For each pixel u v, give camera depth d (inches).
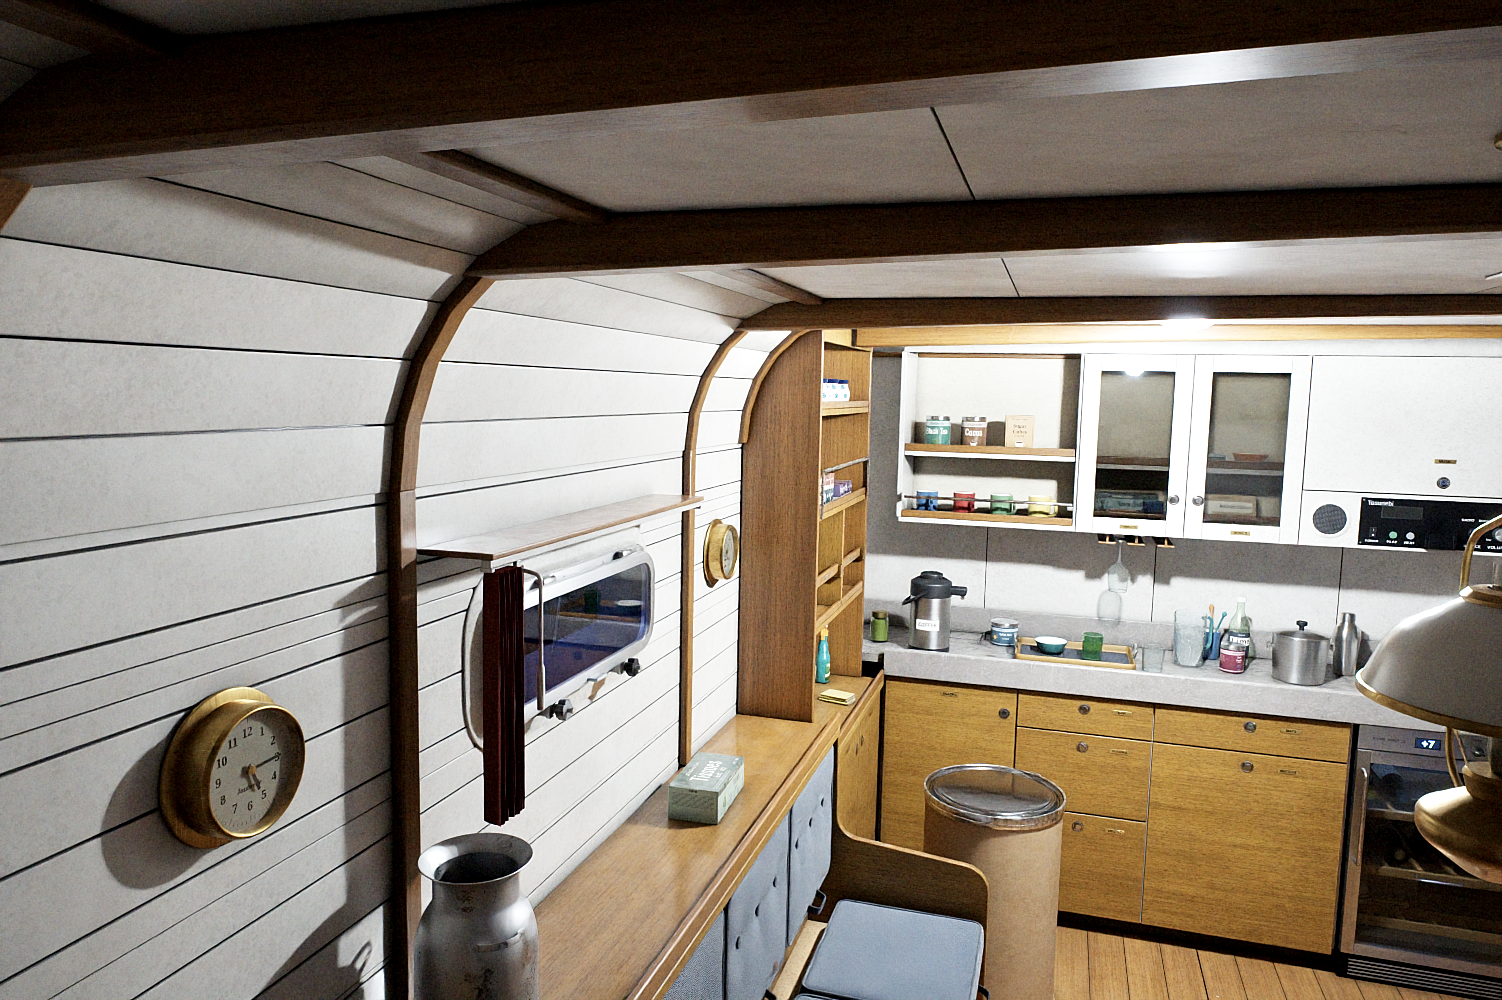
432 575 58.46
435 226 45.11
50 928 36.95
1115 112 29.58
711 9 20.66
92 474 37.18
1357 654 135.72
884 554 159.58
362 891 53.88
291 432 46.47
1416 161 34.78
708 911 70.82
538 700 59.55
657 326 77.62
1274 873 129.50
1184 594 147.01
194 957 43.35
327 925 51.36
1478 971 123.65
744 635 115.27
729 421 107.47
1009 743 137.94
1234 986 126.18
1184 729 131.07
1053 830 115.72
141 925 40.70
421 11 22.71
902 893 111.31
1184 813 132.06
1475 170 35.92
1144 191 40.77
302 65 23.67
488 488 63.79
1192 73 19.49
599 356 72.51
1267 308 79.72
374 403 51.32
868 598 161.02
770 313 91.68
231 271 39.49
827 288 81.61
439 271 49.23
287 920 48.60
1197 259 60.21
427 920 52.89
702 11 20.72
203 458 41.91
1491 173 36.34
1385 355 126.33
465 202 43.92
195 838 42.67
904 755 142.47
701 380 94.75
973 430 143.85
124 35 23.34
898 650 140.58
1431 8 17.02
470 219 45.99
